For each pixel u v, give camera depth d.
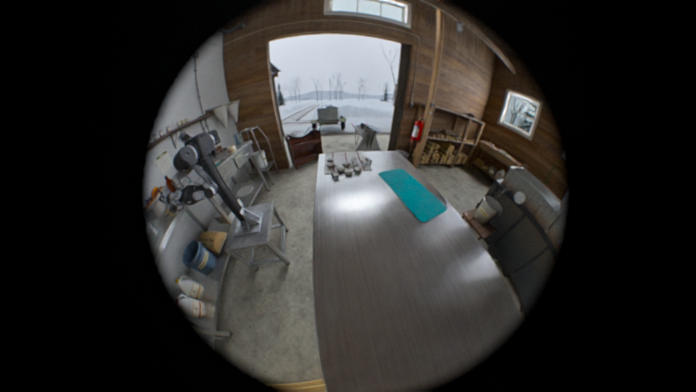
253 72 1.176
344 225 0.468
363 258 0.372
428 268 0.338
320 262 0.356
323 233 0.437
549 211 0.387
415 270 0.337
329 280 0.316
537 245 0.470
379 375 0.119
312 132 2.469
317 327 0.215
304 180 2.131
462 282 0.284
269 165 1.957
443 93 1.904
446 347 0.147
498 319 0.147
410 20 0.937
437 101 2.020
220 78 0.941
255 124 1.730
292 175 2.248
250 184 1.661
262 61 1.112
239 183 1.677
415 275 0.325
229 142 1.510
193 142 0.338
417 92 1.884
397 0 0.649
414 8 0.741
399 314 0.243
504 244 0.887
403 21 0.991
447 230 0.447
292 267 1.043
